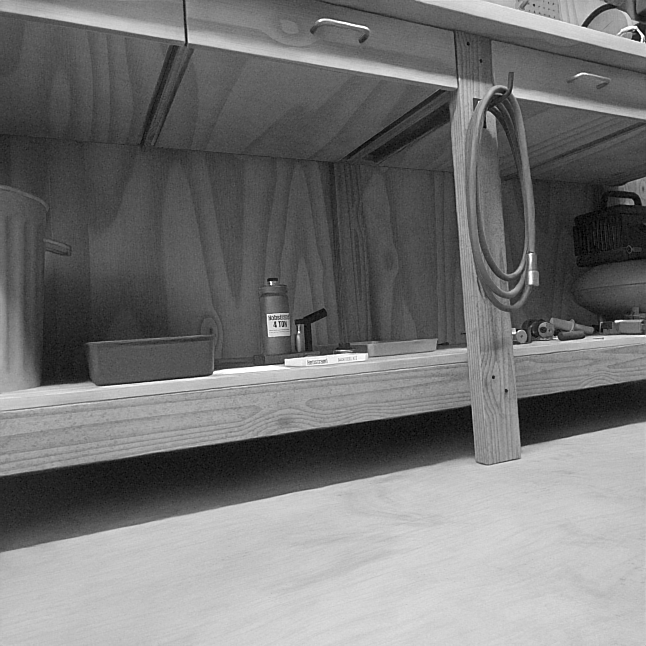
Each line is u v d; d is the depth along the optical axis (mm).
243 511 881
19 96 1009
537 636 477
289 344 1196
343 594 578
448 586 579
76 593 624
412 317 1731
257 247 1519
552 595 545
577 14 2140
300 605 560
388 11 1003
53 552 757
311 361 1014
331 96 1100
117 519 884
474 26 1073
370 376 999
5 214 873
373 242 1683
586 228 1759
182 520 857
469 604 539
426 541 705
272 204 1545
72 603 600
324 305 1599
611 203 2101
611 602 524
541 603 531
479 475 996
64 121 1131
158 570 672
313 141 1348
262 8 903
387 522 785
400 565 639
